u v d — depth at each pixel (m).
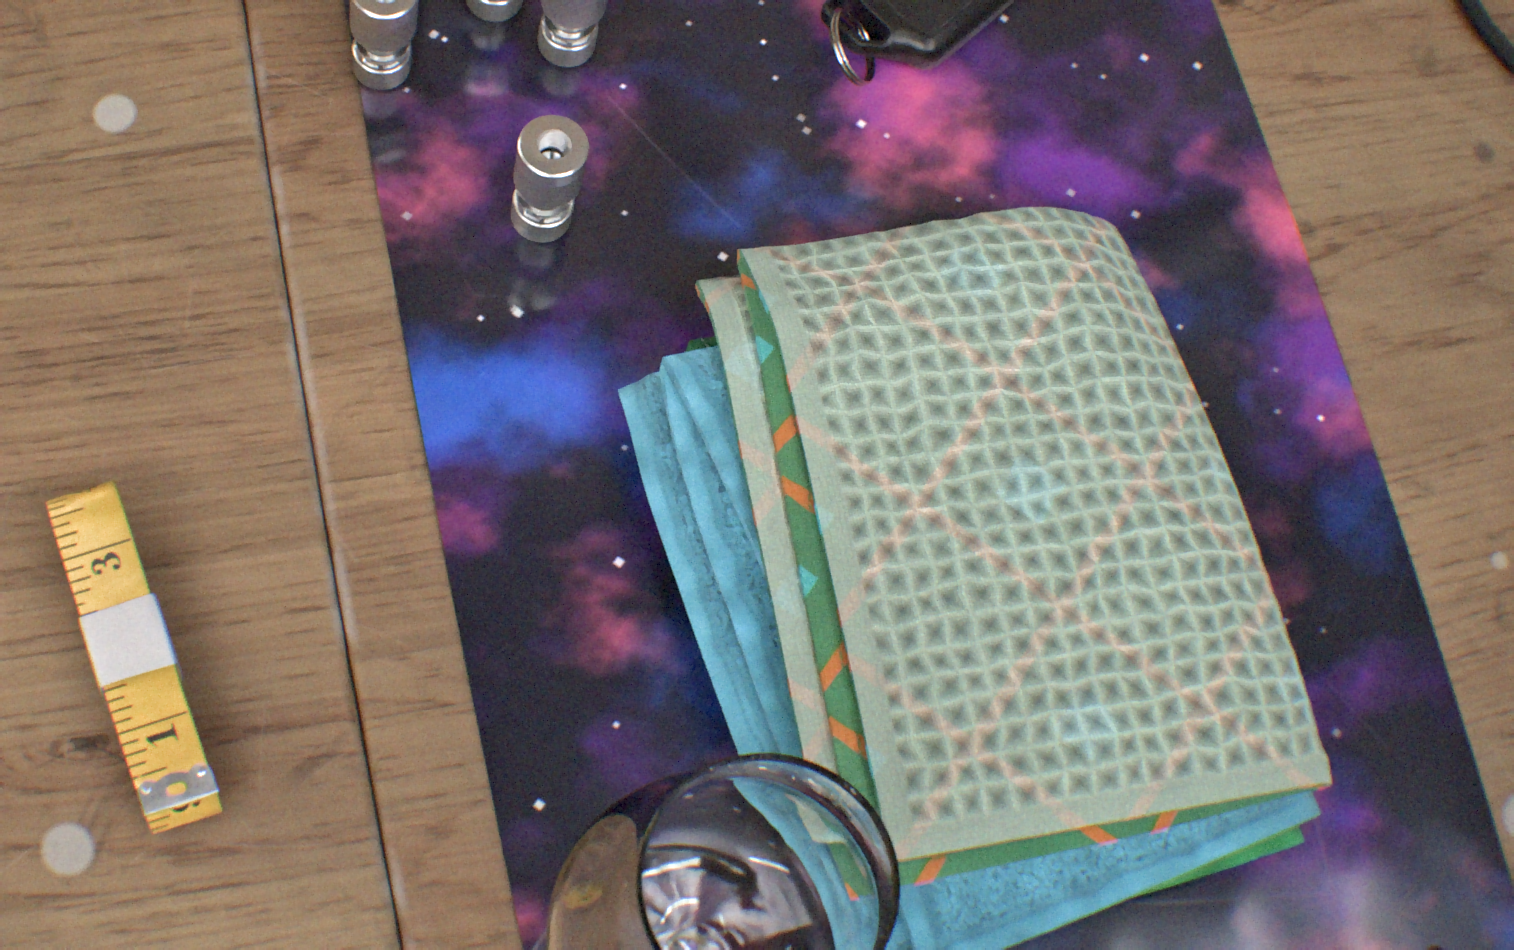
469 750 0.602
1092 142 0.715
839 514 0.603
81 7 0.692
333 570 0.624
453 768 0.599
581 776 0.601
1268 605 0.610
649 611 0.625
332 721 0.601
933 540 0.603
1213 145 0.721
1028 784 0.575
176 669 0.600
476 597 0.621
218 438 0.633
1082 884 0.575
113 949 0.564
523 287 0.666
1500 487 0.679
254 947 0.570
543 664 0.614
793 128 0.702
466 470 0.637
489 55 0.700
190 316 0.649
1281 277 0.701
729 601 0.604
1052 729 0.582
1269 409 0.679
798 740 0.588
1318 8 0.755
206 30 0.693
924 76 0.718
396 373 0.650
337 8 0.703
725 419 0.622
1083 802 0.576
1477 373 0.697
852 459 0.610
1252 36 0.745
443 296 0.661
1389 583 0.657
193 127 0.677
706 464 0.620
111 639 0.580
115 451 0.628
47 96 0.676
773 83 0.709
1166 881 0.588
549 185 0.637
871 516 0.603
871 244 0.651
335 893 0.580
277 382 0.644
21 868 0.571
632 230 0.679
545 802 0.597
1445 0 0.765
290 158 0.677
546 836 0.593
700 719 0.613
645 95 0.701
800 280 0.640
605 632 0.621
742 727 0.594
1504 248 0.720
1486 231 0.722
